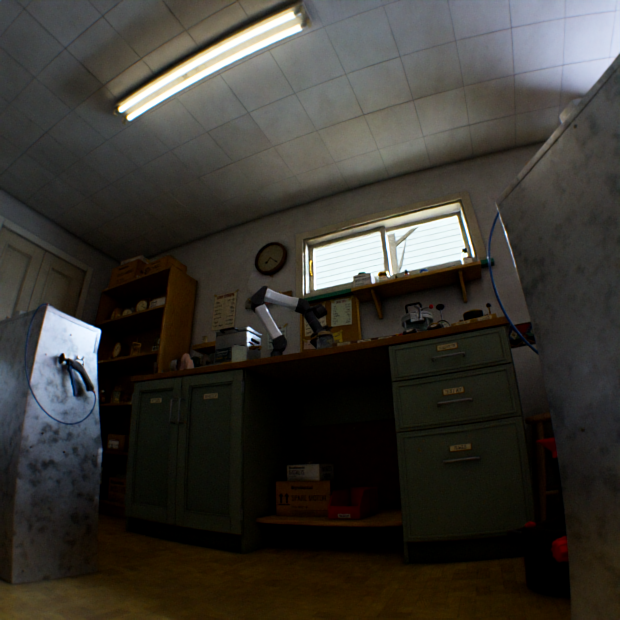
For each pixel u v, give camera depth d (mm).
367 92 1906
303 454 2031
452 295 2074
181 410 1784
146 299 2809
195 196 2642
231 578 1036
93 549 944
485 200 2206
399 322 2143
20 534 737
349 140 2237
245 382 1718
